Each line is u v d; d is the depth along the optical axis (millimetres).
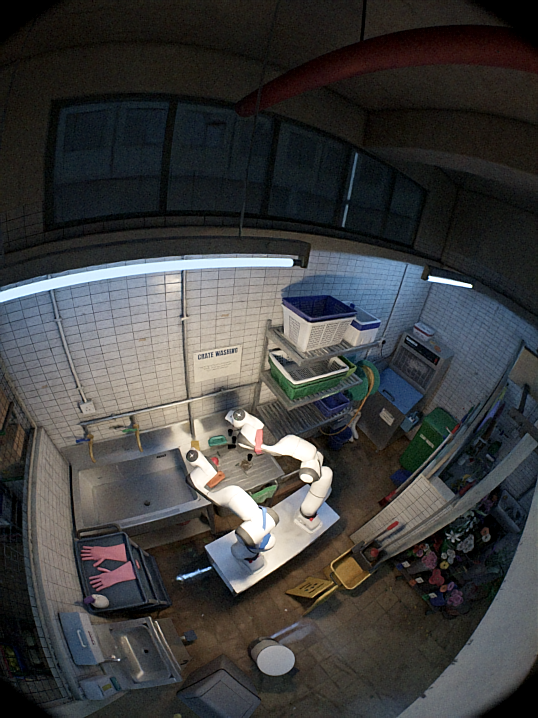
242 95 772
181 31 361
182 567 1647
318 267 1640
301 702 624
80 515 1166
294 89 486
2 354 853
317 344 1552
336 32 353
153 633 695
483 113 482
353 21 261
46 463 1095
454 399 2566
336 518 1607
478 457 1899
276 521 964
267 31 403
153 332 1323
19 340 891
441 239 2216
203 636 1137
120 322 1187
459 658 99
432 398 2862
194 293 1323
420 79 491
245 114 753
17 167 479
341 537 2062
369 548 1572
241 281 1426
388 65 246
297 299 1588
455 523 1418
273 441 2658
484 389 2183
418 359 2609
